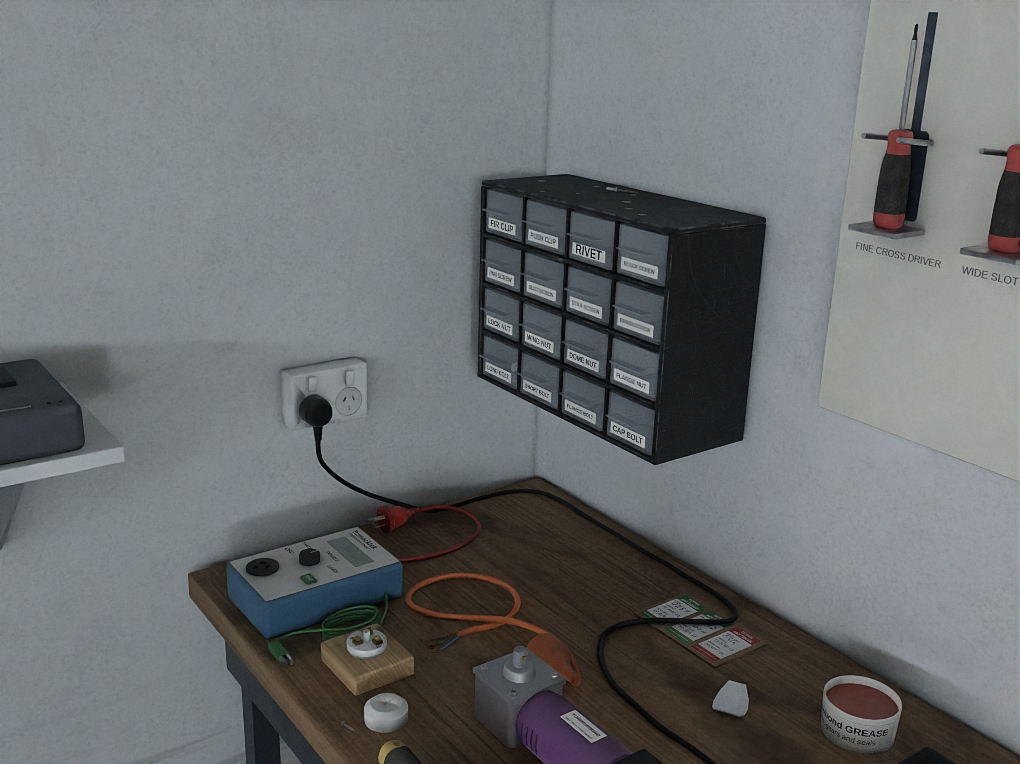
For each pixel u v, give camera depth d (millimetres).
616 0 1505
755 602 1486
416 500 1738
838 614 1369
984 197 1095
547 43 1633
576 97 1610
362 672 1253
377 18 1461
